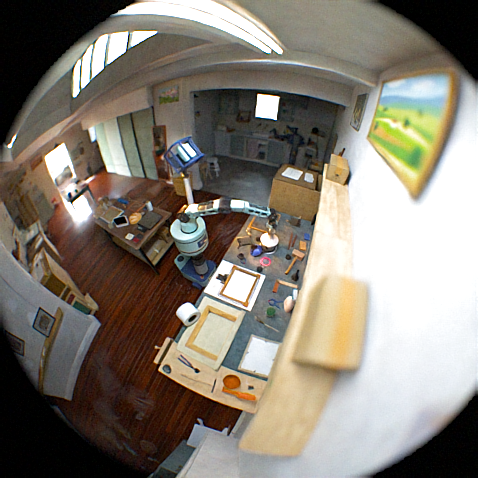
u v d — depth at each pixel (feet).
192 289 7.231
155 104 7.621
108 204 7.296
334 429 0.592
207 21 0.531
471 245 0.377
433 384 0.229
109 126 9.400
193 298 6.949
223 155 17.165
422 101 0.627
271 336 3.780
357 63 1.671
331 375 1.210
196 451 1.014
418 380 0.354
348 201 3.239
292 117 12.097
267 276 4.946
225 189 12.583
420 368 0.406
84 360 3.386
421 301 0.706
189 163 3.394
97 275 6.710
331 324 1.136
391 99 1.282
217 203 4.016
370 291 1.463
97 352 4.044
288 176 6.170
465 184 0.429
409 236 1.076
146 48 1.462
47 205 8.154
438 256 0.669
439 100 0.385
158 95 7.049
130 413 2.519
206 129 14.040
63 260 6.606
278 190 6.333
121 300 6.192
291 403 1.019
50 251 5.400
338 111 9.723
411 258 0.978
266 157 15.569
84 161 12.814
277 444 0.648
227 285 4.624
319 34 0.943
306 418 0.880
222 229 9.826
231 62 2.540
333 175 3.638
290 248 5.713
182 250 5.103
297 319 1.645
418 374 0.388
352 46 0.993
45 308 2.075
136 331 5.419
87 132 10.990
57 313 2.583
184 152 3.441
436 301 0.565
